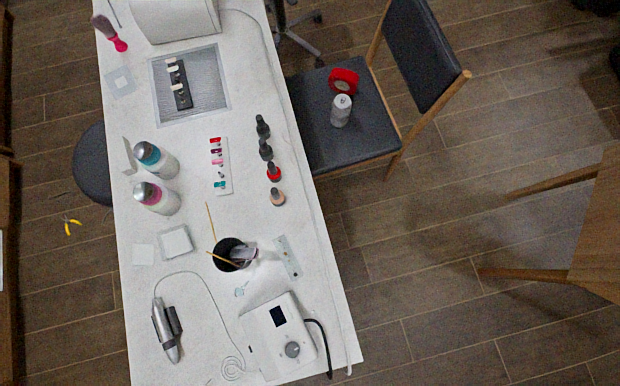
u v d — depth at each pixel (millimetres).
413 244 1352
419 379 1218
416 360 1236
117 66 730
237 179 649
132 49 741
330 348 561
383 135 983
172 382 555
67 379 1259
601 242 783
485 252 1334
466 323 1264
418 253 1342
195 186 648
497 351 1235
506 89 1530
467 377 1215
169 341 542
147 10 661
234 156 662
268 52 719
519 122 1483
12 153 1520
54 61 1656
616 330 1239
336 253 1353
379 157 1027
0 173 1366
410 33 783
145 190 542
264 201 635
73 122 1559
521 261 1319
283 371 498
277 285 592
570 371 1208
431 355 1238
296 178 645
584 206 1371
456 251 1339
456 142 1466
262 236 617
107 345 1287
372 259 1341
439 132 1483
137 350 570
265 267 601
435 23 704
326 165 964
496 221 1366
